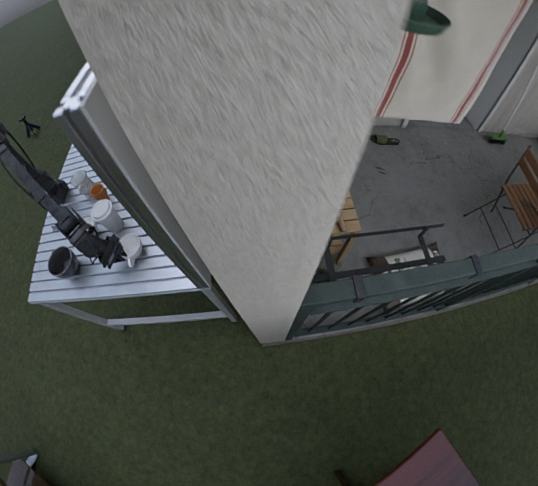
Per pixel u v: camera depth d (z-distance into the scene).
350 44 0.095
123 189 0.372
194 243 0.253
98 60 0.085
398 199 1.902
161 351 1.481
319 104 0.126
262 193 0.194
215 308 1.594
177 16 0.077
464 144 2.192
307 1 0.077
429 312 1.530
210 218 0.216
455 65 0.650
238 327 1.542
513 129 2.242
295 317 0.777
